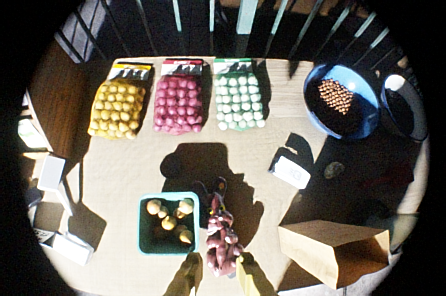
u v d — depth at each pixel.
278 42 1.318
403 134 0.432
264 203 0.417
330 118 0.442
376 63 0.827
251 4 0.544
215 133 0.453
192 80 0.489
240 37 0.680
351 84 0.470
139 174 0.413
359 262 0.262
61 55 0.348
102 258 0.359
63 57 0.356
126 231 0.379
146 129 0.443
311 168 0.448
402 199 0.444
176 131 0.428
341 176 0.448
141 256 0.368
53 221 0.367
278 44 1.312
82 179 0.399
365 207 0.422
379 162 0.468
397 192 0.449
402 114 0.485
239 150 0.446
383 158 0.472
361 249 0.276
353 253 0.297
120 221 0.383
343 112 0.451
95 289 0.338
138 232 0.322
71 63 0.389
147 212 0.359
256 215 0.409
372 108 0.439
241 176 0.430
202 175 0.423
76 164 0.407
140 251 0.314
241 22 0.613
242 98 0.441
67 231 0.365
